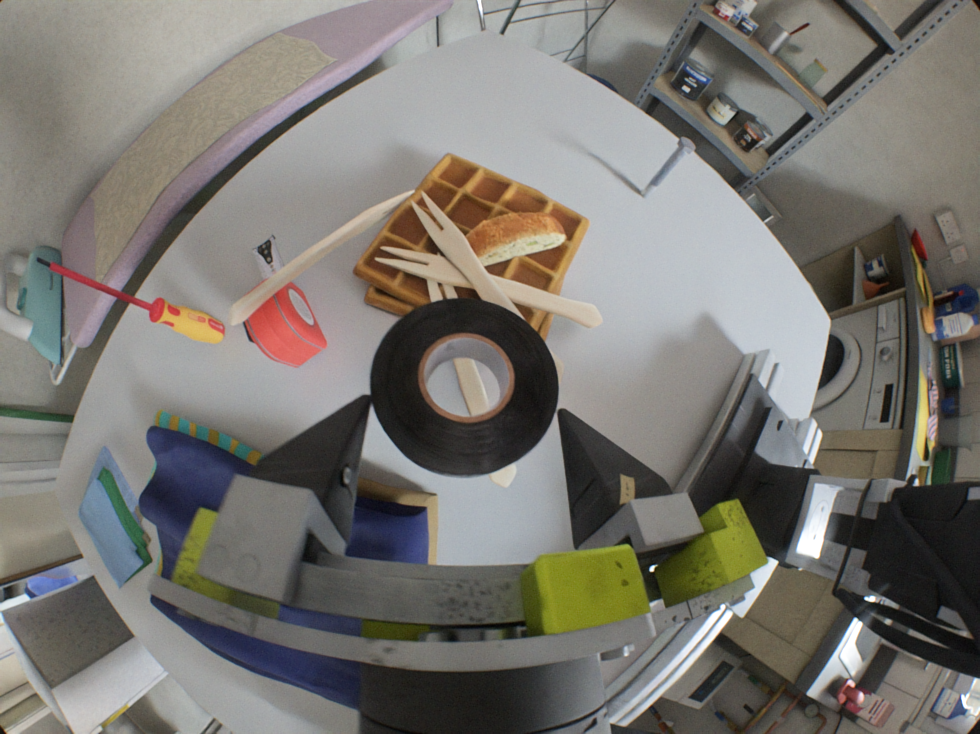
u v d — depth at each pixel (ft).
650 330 0.941
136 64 0.501
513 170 0.992
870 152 1.515
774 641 1.080
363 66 1.051
